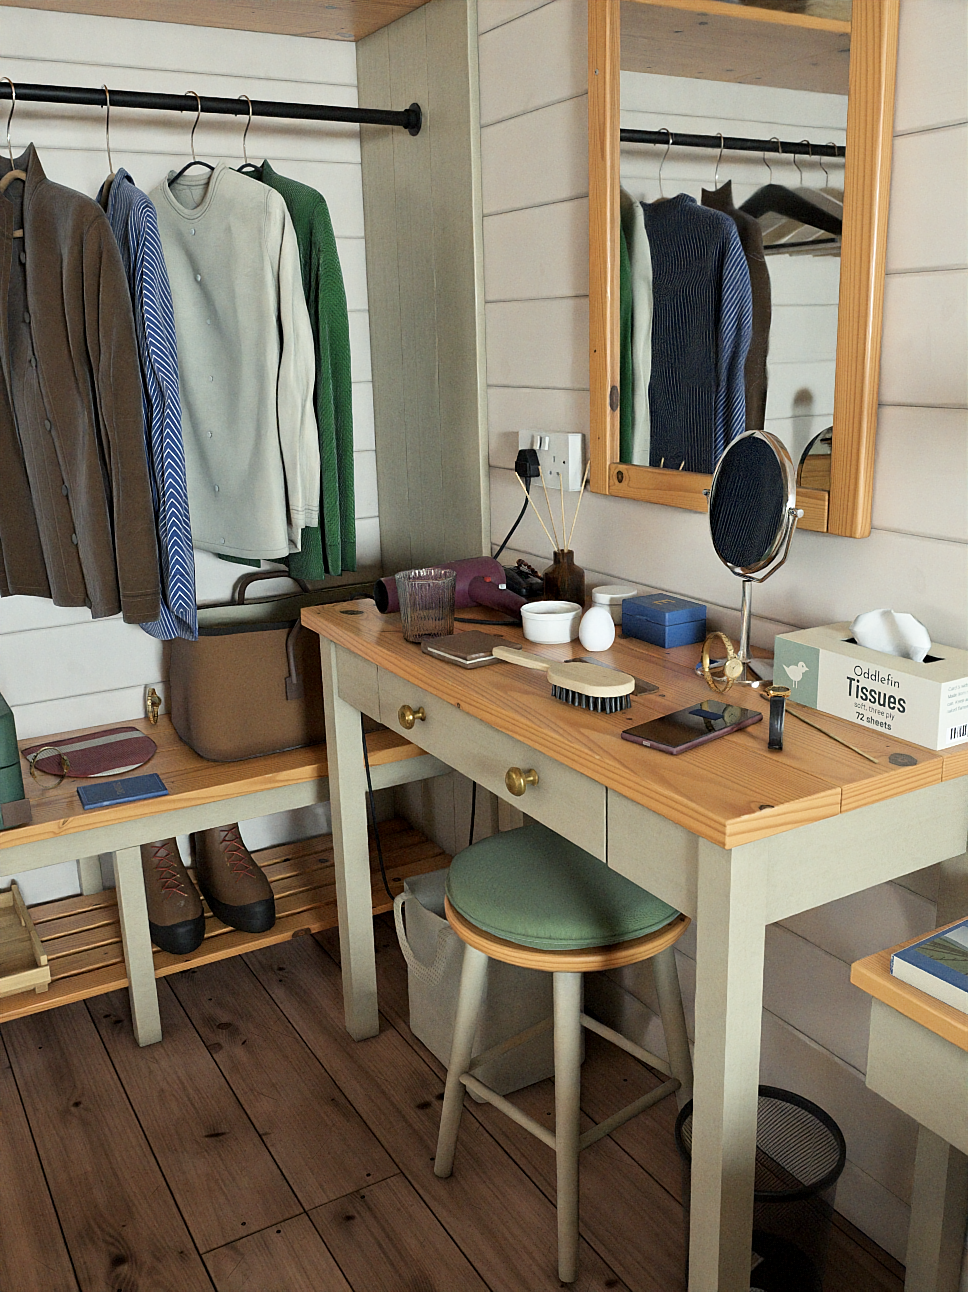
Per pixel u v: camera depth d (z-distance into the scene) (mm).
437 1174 1663
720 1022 1086
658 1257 1510
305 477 1904
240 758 2052
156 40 2067
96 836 1873
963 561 1246
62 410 1812
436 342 2144
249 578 2276
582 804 1252
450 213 2029
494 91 1888
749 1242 1167
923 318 1241
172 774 2002
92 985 1965
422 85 2045
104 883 2349
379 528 2494
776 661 1325
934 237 1215
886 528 1331
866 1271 1477
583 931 1383
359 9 2020
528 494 1903
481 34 1905
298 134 2230
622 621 1616
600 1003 2037
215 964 2255
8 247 1813
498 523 2088
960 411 1222
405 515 2369
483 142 1939
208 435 2012
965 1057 962
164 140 2110
